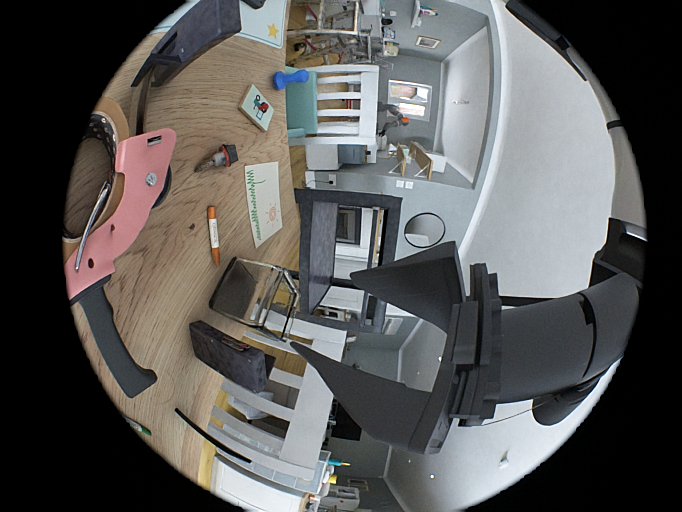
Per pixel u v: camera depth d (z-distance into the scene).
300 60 0.980
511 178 1.373
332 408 3.692
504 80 0.960
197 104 0.111
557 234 0.763
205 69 0.091
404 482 0.968
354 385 0.050
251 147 0.241
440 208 2.198
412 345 4.299
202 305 0.174
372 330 0.828
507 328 0.056
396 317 3.990
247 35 0.107
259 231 0.308
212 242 0.189
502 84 1.010
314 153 2.045
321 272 1.073
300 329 0.407
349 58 1.324
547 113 0.605
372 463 2.165
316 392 0.303
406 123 2.945
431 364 2.744
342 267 2.874
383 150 3.545
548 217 0.870
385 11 0.981
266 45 0.158
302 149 1.965
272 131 0.285
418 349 3.733
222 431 0.148
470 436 0.819
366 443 2.789
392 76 3.154
